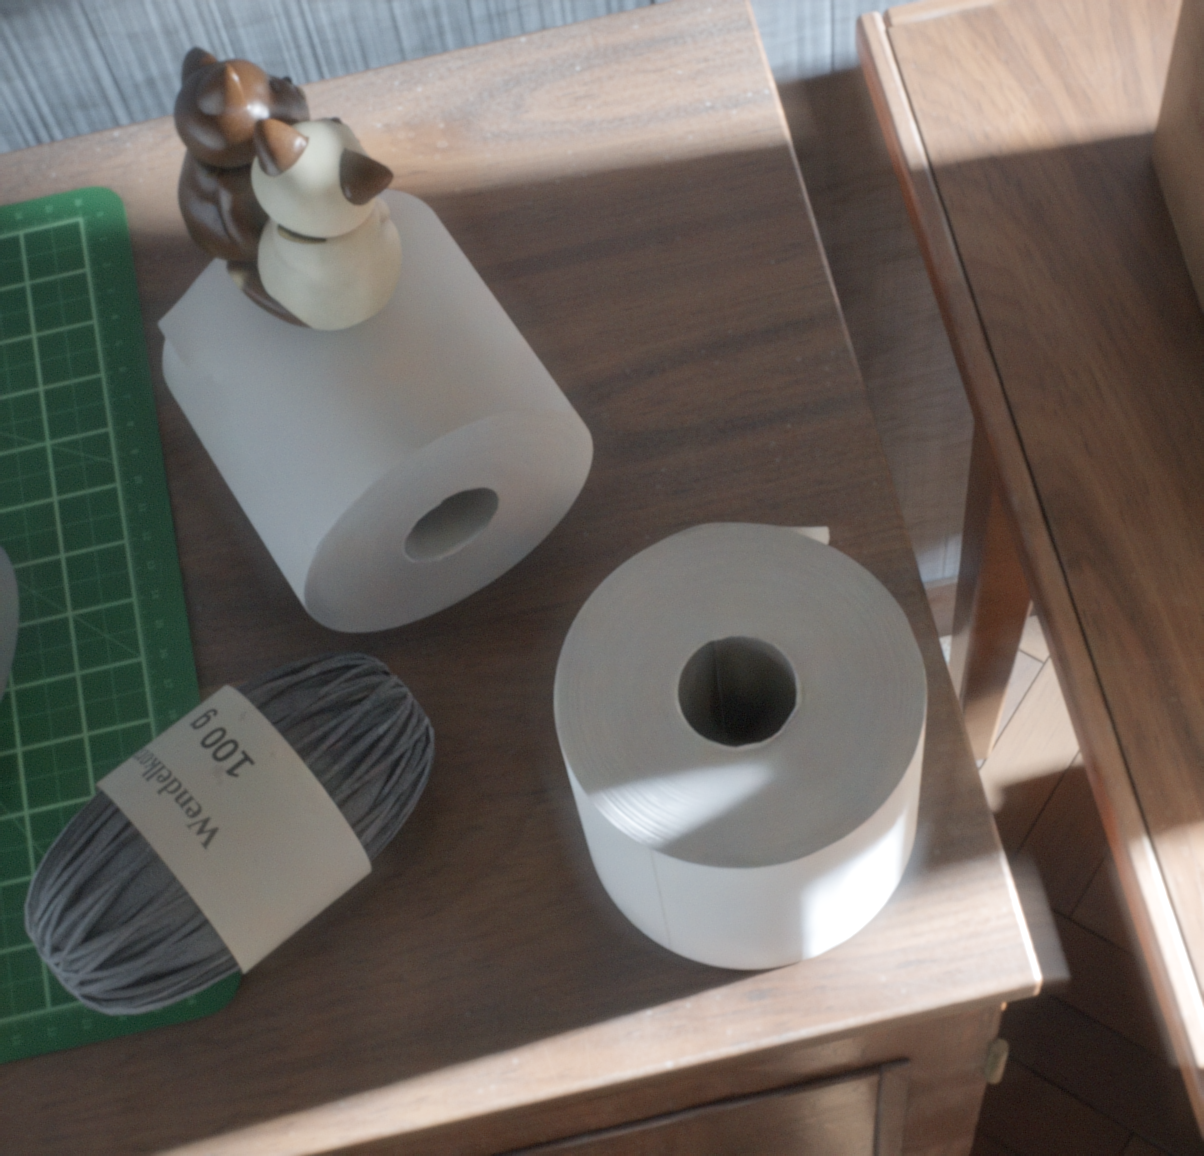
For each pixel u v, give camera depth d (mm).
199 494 956
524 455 864
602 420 954
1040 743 1709
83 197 1017
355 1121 847
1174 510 951
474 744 902
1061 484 960
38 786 907
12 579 895
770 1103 934
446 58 1033
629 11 1036
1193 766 907
